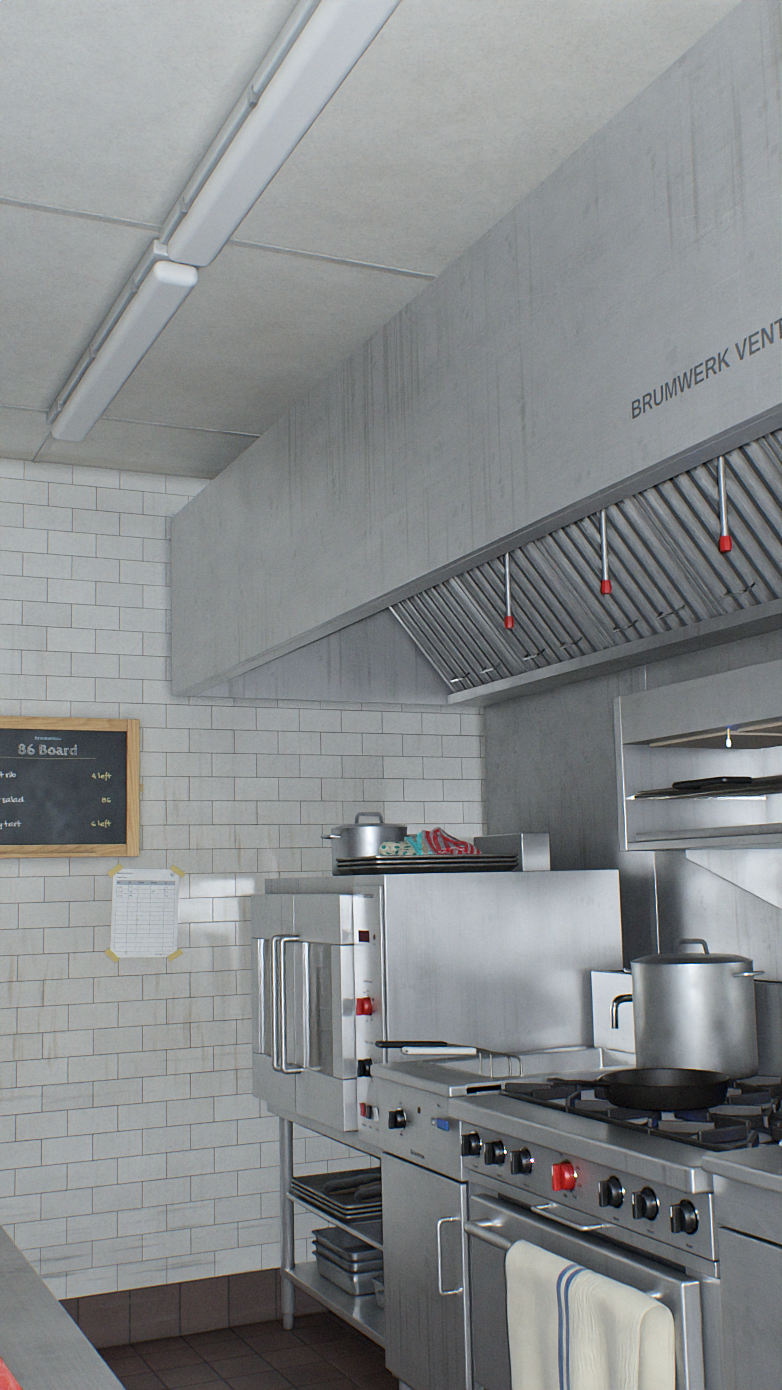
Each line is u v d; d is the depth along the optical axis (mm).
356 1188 4218
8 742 4313
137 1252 4285
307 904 4054
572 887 3927
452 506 2727
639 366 2156
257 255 3047
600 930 3947
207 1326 4346
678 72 2088
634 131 2191
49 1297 1579
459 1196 3155
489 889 3814
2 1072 4187
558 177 2400
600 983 3833
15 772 4310
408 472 2920
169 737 4541
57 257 3033
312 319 3400
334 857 4402
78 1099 4270
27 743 4337
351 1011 3807
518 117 2520
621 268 2211
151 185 2732
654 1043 3183
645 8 2212
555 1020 3848
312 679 4739
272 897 4329
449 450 2748
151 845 4470
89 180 2707
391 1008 3646
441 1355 3208
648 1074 2989
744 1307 2249
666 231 2102
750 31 1936
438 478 2788
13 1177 4161
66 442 4289
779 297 1861
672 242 2087
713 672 3823
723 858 3459
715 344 1984
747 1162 2248
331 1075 3858
